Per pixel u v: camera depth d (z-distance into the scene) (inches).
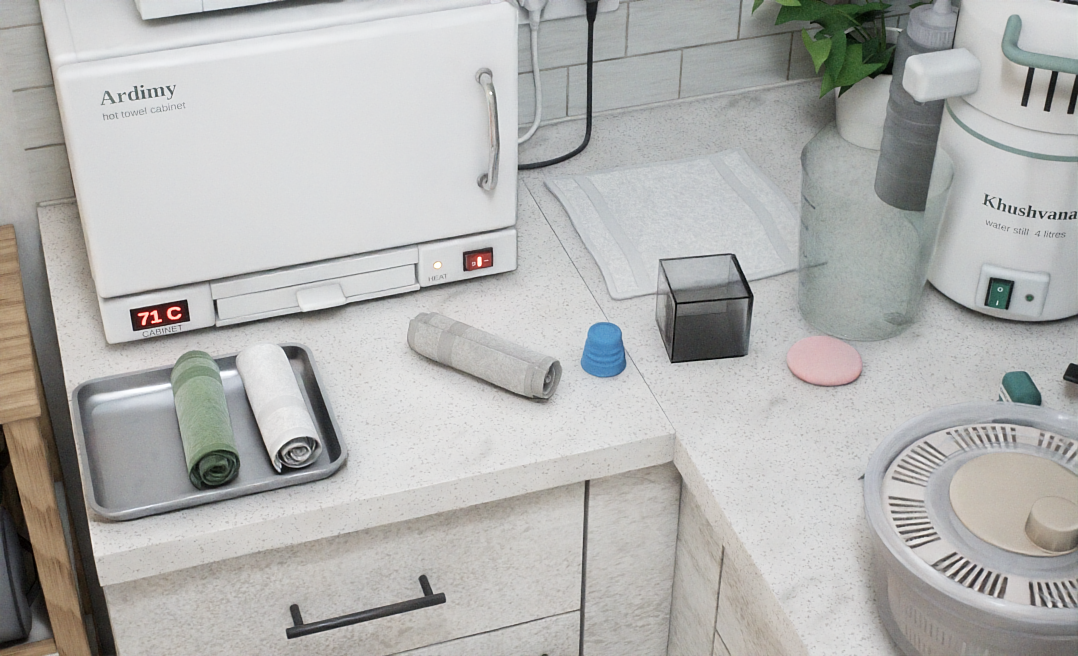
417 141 64.28
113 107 59.47
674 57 80.64
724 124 80.45
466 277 69.07
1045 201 63.46
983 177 64.19
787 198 74.77
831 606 55.10
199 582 60.27
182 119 60.60
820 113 81.30
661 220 73.37
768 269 70.34
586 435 62.04
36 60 70.63
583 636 68.82
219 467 59.17
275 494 59.46
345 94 62.08
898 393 64.01
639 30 79.12
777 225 73.04
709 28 80.29
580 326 67.45
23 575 73.38
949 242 67.00
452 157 65.21
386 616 62.23
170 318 65.63
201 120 60.86
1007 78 61.35
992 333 67.06
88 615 88.38
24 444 66.26
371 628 64.50
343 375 64.91
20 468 66.89
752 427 62.40
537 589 66.16
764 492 59.54
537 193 75.48
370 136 63.49
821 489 59.66
